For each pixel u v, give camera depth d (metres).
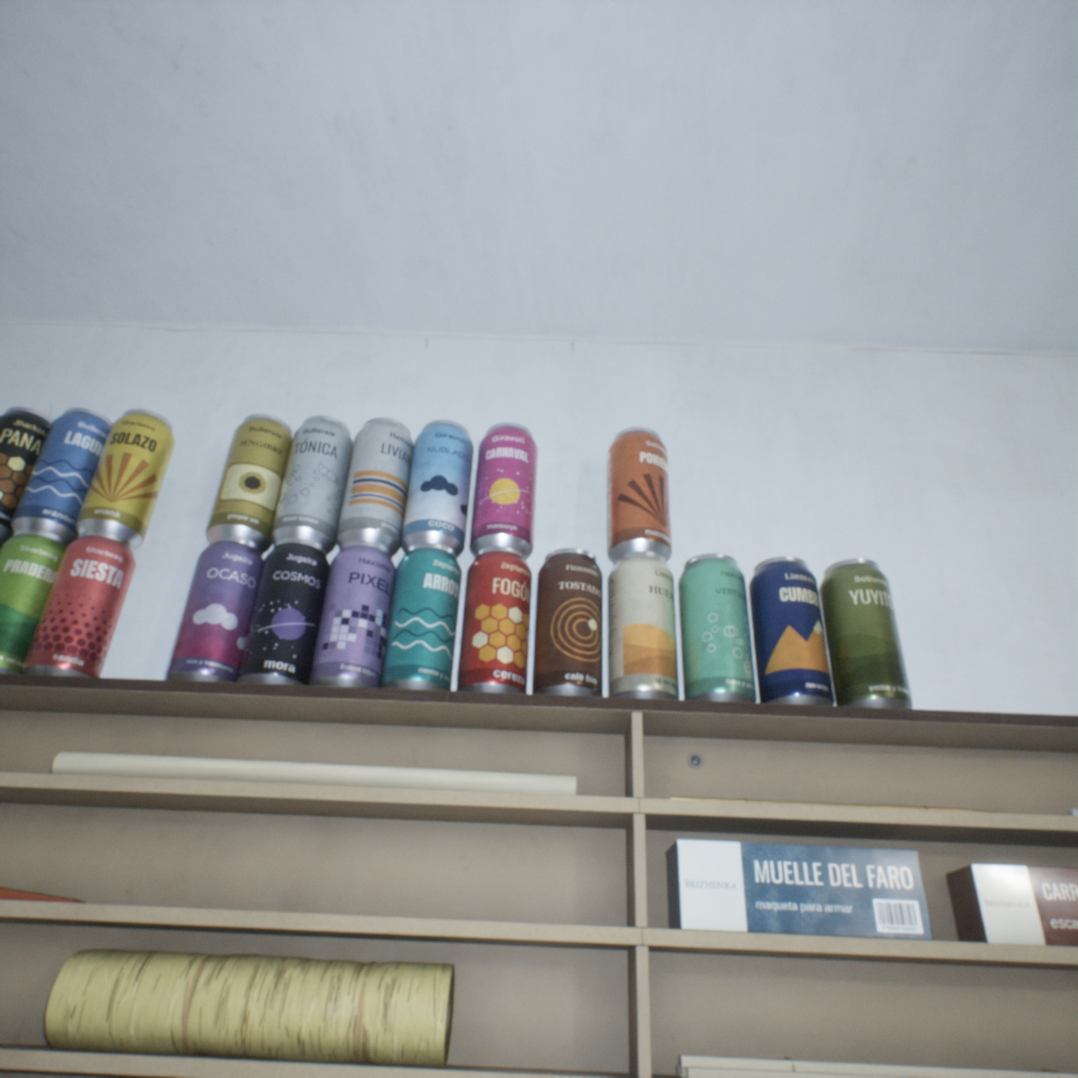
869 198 0.901
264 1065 0.601
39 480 0.862
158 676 0.833
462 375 1.034
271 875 0.734
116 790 0.699
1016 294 0.990
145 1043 0.620
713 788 0.773
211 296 1.039
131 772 0.722
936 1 0.748
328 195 0.923
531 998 0.687
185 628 0.782
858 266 0.968
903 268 0.968
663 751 0.791
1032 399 1.016
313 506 0.849
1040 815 0.690
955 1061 0.665
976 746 0.785
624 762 0.785
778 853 0.679
